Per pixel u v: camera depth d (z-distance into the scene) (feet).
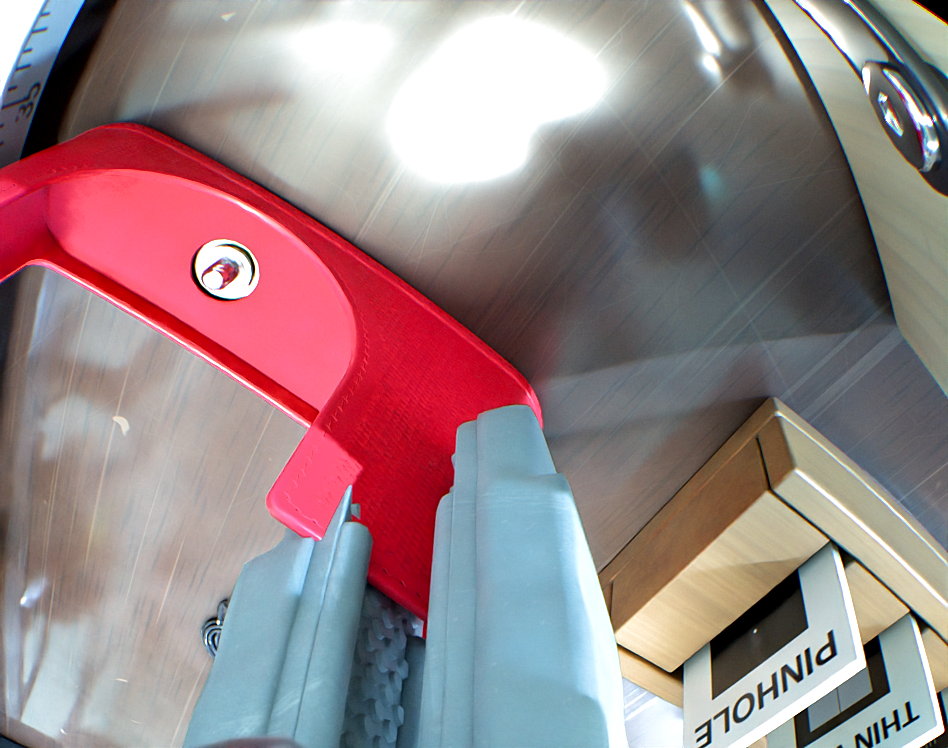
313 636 0.268
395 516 0.340
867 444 0.438
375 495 0.337
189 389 0.537
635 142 0.312
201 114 0.331
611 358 0.449
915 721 0.415
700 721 0.507
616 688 0.293
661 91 0.275
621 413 0.484
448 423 0.397
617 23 0.239
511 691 0.212
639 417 0.483
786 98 0.249
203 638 0.788
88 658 0.888
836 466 0.423
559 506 0.259
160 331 0.457
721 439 0.478
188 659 0.844
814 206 0.308
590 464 0.527
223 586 0.729
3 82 0.229
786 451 0.394
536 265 0.404
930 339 0.279
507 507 0.267
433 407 0.394
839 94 0.196
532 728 0.202
